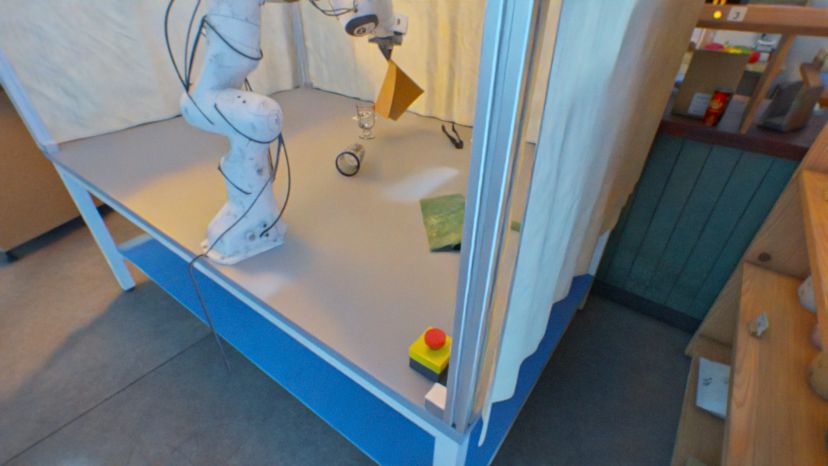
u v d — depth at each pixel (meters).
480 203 0.419
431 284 0.950
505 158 0.371
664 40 0.830
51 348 1.643
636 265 1.816
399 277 0.968
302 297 0.900
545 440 1.382
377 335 0.815
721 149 1.431
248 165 0.944
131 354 1.628
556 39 0.305
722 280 1.624
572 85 0.388
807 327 1.156
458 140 1.724
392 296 0.912
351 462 1.302
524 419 1.446
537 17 0.323
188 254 1.053
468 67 1.761
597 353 1.707
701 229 1.587
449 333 0.825
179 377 1.546
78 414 1.411
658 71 0.882
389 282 0.952
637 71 0.698
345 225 1.151
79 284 1.965
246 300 0.977
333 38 2.143
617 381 1.591
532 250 0.499
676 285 1.746
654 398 1.531
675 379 1.606
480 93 0.356
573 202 0.570
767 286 1.304
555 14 1.464
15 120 1.954
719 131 1.371
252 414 1.429
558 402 1.507
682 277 1.715
